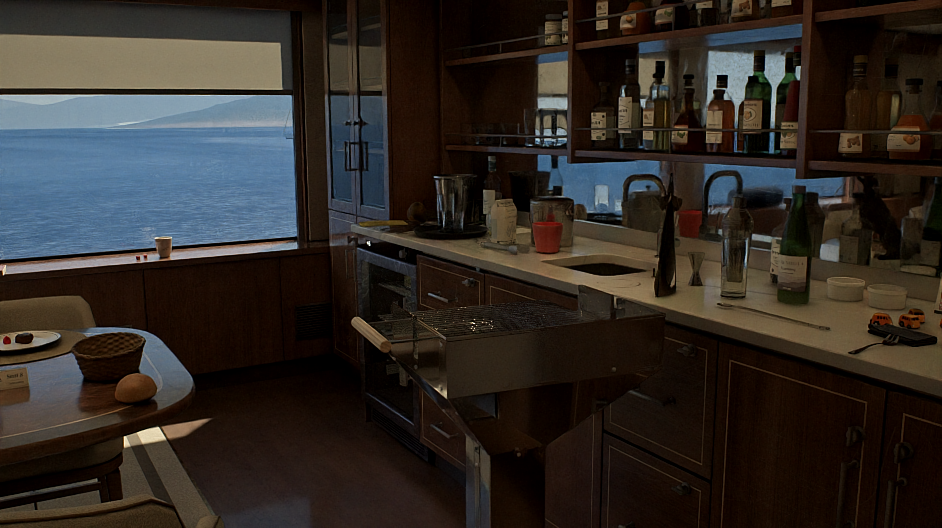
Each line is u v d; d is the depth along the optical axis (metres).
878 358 1.542
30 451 1.592
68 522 1.163
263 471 3.282
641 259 2.681
